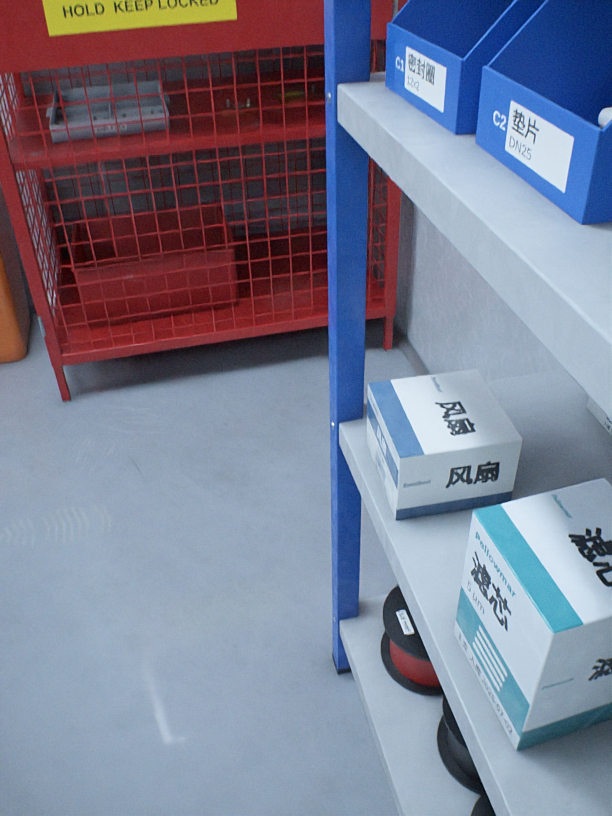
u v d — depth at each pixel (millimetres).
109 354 1811
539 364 1329
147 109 1775
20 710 1213
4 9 1327
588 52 510
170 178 2190
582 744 585
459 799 938
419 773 967
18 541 1515
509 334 1427
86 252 2083
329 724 1184
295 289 2036
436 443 746
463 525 778
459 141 538
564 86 521
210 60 1987
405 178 542
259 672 1263
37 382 1964
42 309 1699
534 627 508
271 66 2067
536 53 502
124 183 2166
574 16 492
